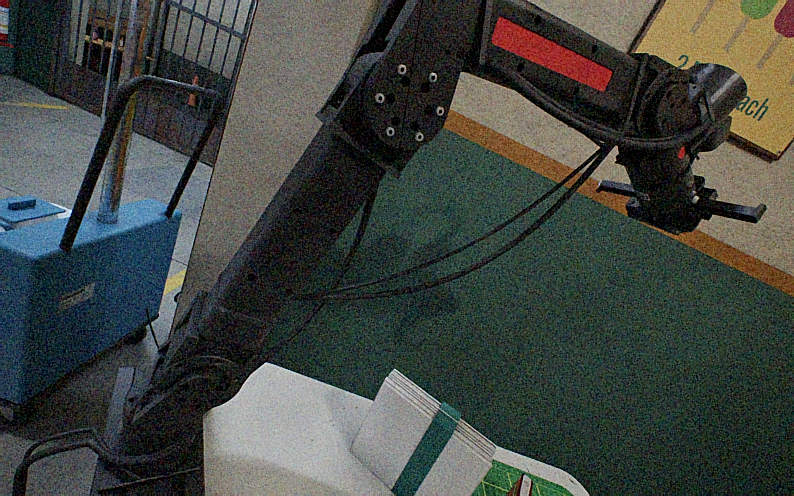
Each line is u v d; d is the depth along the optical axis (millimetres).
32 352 785
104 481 267
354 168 231
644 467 982
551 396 927
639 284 813
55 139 2401
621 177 742
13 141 2136
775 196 734
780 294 799
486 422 968
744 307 814
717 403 901
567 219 777
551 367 899
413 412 382
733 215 367
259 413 425
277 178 730
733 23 634
